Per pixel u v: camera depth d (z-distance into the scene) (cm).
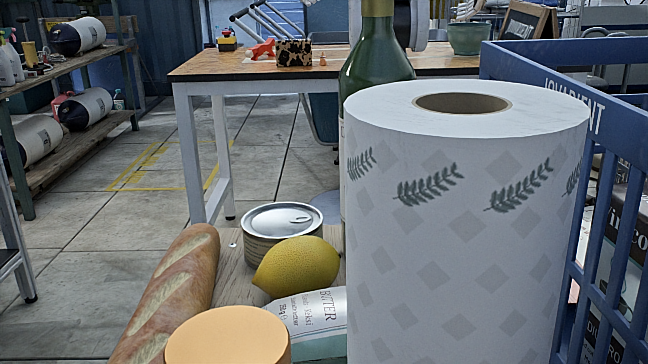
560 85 35.1
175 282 45.5
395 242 23.3
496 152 20.3
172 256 50.2
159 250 233.6
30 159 278.2
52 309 194.2
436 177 21.2
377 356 26.3
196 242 53.5
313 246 47.8
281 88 179.3
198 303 44.4
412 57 195.7
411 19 147.3
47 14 489.1
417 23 147.5
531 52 51.8
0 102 241.6
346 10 465.3
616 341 33.9
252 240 54.0
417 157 21.2
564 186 22.2
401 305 24.2
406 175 21.7
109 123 364.6
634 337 27.8
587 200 257.7
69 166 332.1
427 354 24.4
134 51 435.6
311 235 54.2
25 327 184.8
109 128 353.9
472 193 21.0
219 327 29.4
